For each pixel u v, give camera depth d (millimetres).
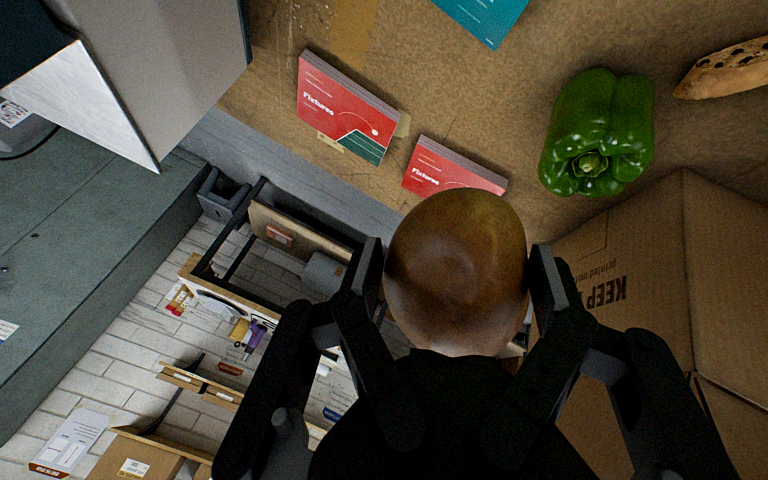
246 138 2324
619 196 460
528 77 380
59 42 270
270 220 2676
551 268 150
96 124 360
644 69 342
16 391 2162
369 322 132
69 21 265
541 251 159
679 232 365
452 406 108
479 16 317
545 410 101
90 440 2420
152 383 2594
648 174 423
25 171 2420
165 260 2894
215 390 2473
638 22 317
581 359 118
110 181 2532
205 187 2727
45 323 2169
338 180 2298
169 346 2695
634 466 116
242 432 107
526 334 2893
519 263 157
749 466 265
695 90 322
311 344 144
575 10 324
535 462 97
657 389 110
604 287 424
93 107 335
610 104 312
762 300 350
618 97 315
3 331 2115
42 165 2458
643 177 428
